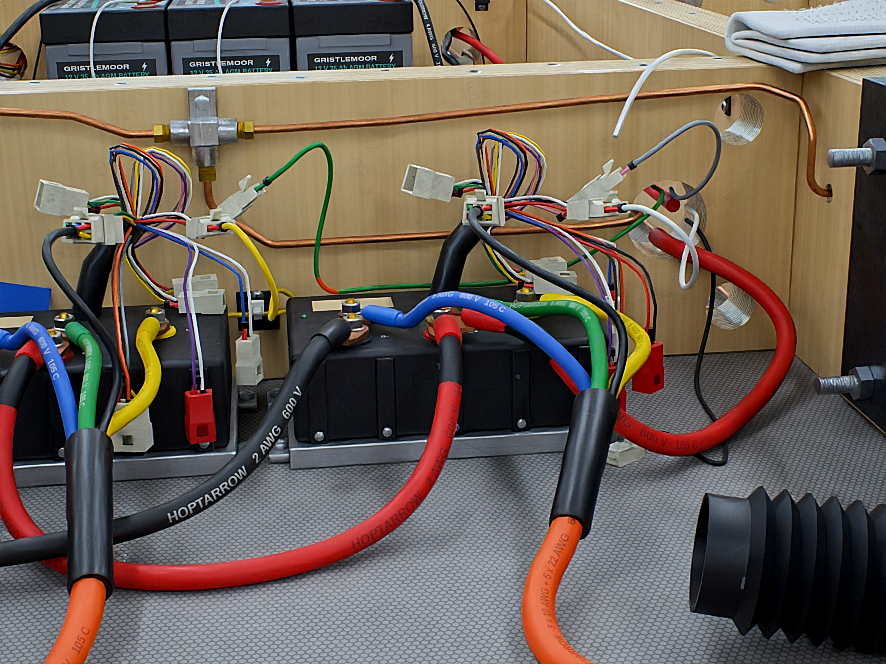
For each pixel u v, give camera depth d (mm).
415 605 610
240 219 850
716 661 563
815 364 874
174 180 838
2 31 1685
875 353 776
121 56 1519
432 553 656
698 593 549
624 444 755
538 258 881
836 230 830
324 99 835
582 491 622
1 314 815
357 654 573
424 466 673
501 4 1747
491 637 584
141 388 694
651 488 720
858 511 553
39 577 641
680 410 822
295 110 834
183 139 813
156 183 784
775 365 821
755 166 880
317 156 844
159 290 807
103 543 590
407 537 672
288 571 630
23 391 683
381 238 850
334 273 868
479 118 849
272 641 584
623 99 842
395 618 600
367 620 599
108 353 745
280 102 832
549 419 766
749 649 571
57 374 679
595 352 688
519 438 761
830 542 541
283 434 799
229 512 702
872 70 827
